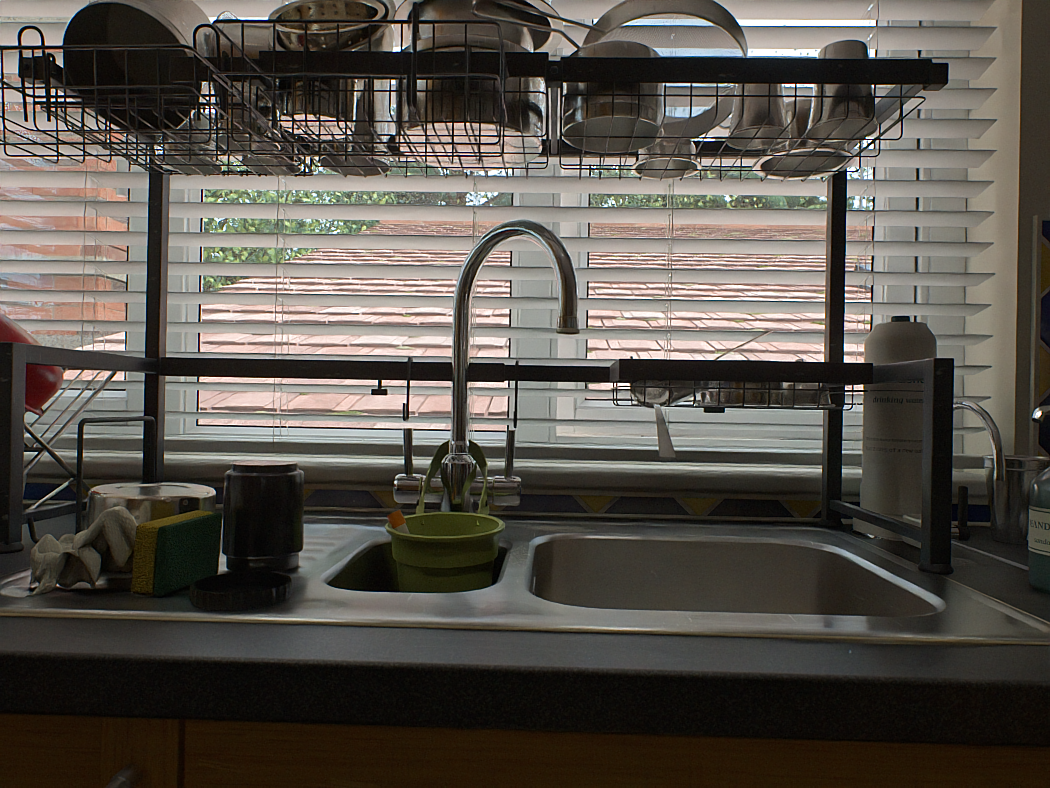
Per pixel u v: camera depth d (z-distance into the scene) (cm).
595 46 78.4
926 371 72.9
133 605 55.7
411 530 85.5
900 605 68.4
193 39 75.4
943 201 118.1
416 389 111.3
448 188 113.6
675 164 98.0
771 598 89.7
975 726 44.0
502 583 64.8
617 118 88.6
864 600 76.1
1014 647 50.4
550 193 119.9
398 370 100.9
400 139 85.7
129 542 61.5
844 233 98.9
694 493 105.2
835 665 46.2
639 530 93.9
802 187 110.6
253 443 110.5
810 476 104.4
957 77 112.1
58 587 61.8
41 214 116.0
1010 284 106.5
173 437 114.9
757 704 44.4
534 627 52.3
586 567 90.5
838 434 98.9
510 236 88.1
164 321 102.8
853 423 121.5
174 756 46.6
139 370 97.2
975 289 115.3
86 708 45.5
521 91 77.2
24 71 78.0
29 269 115.1
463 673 44.9
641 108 78.3
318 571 68.9
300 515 71.3
